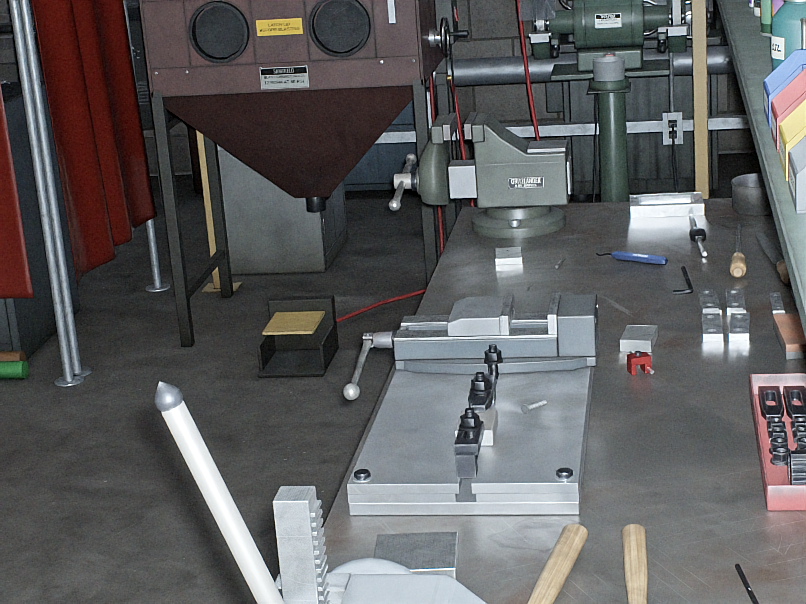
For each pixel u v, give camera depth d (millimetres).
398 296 5913
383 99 5306
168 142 5443
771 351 2599
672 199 3490
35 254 5746
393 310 5881
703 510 2066
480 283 3066
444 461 2163
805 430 2236
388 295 6059
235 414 5006
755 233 3239
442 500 2102
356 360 5396
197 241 7005
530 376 2444
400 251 6618
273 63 5295
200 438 1022
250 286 6302
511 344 2467
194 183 7838
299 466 4583
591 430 2343
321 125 5416
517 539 2026
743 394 2432
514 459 2152
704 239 3226
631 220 3413
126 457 4741
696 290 2928
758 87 2224
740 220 3350
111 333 5868
